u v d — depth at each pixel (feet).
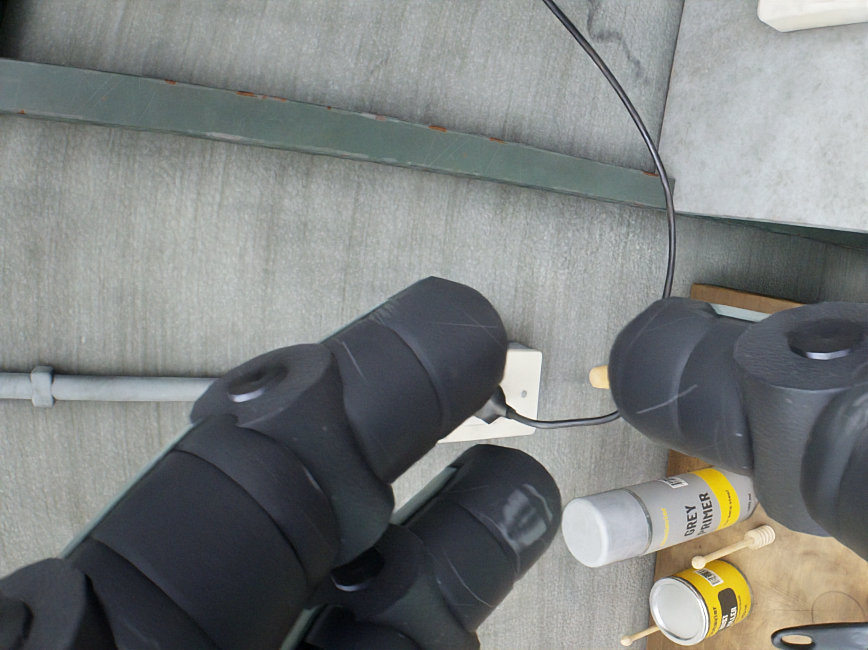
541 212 1.809
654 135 2.101
